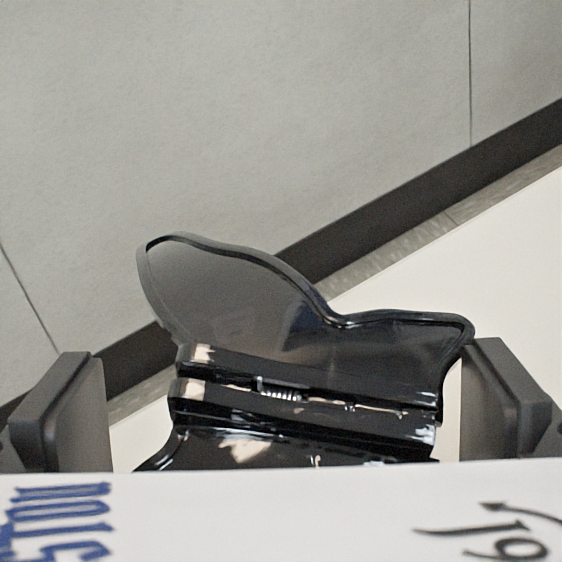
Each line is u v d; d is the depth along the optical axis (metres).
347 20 1.039
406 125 1.210
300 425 0.148
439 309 0.310
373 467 0.101
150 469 0.152
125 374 1.223
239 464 0.150
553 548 0.075
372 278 0.323
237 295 0.172
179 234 0.201
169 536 0.080
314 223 1.237
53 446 0.134
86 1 0.848
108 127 0.959
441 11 1.108
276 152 1.115
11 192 0.943
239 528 0.082
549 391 0.282
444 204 1.364
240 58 0.994
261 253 0.182
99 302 1.115
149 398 1.233
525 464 0.099
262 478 0.098
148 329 1.191
